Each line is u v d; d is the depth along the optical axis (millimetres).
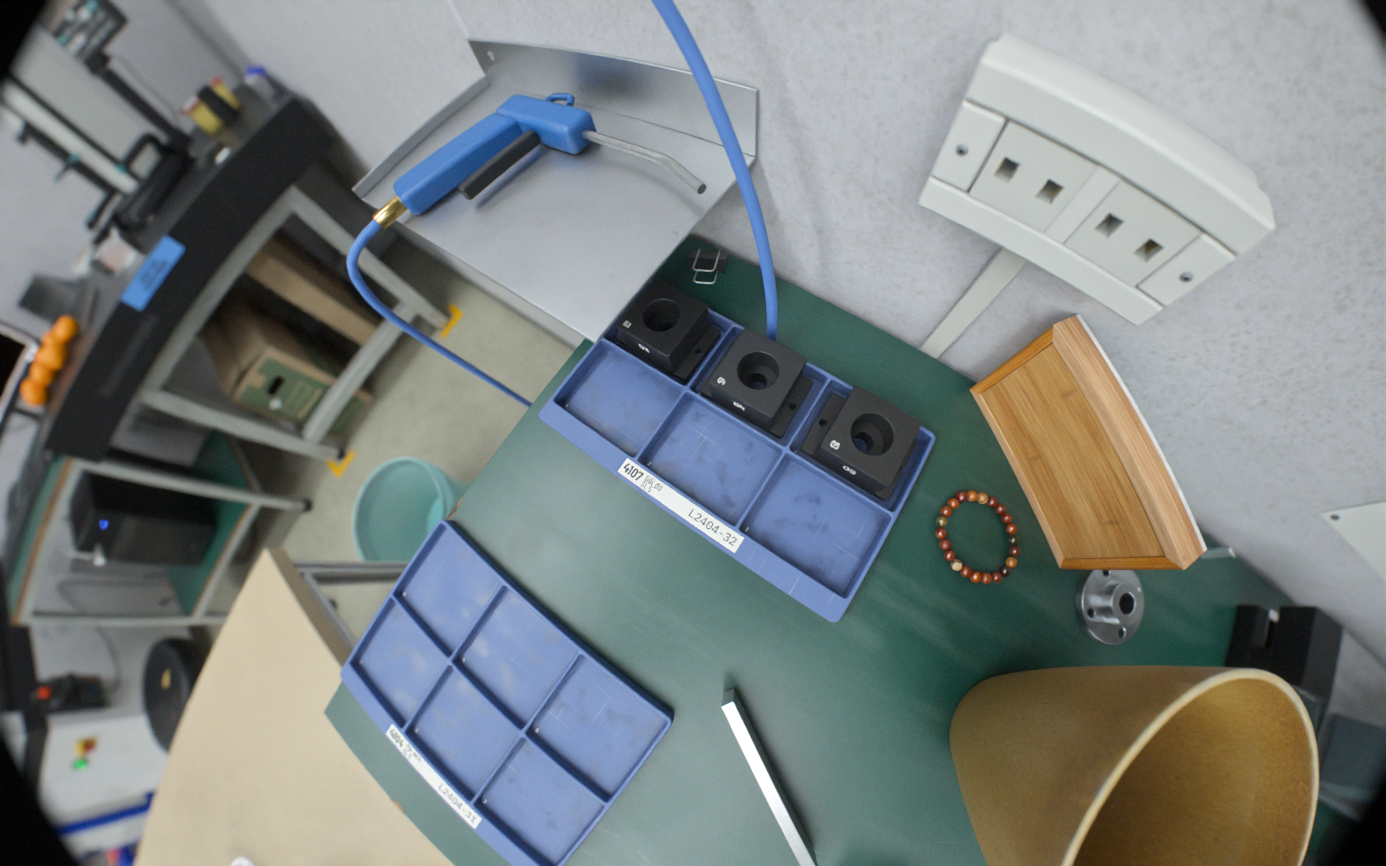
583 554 273
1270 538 185
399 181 248
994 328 246
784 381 260
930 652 231
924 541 255
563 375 321
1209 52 71
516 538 281
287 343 1058
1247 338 128
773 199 273
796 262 318
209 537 937
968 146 132
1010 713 151
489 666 249
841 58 162
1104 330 189
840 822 200
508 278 230
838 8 142
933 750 209
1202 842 86
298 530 1193
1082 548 213
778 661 239
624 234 232
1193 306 141
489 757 227
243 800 308
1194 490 218
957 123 128
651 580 263
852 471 248
